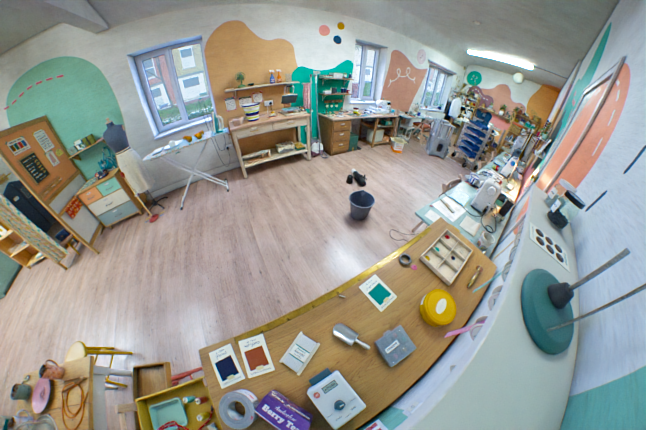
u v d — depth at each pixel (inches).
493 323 5.14
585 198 8.95
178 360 31.96
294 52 84.11
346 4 67.78
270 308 50.50
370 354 16.91
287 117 93.87
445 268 25.61
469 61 144.48
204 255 62.31
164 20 35.69
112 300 37.39
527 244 8.38
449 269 25.43
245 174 102.62
